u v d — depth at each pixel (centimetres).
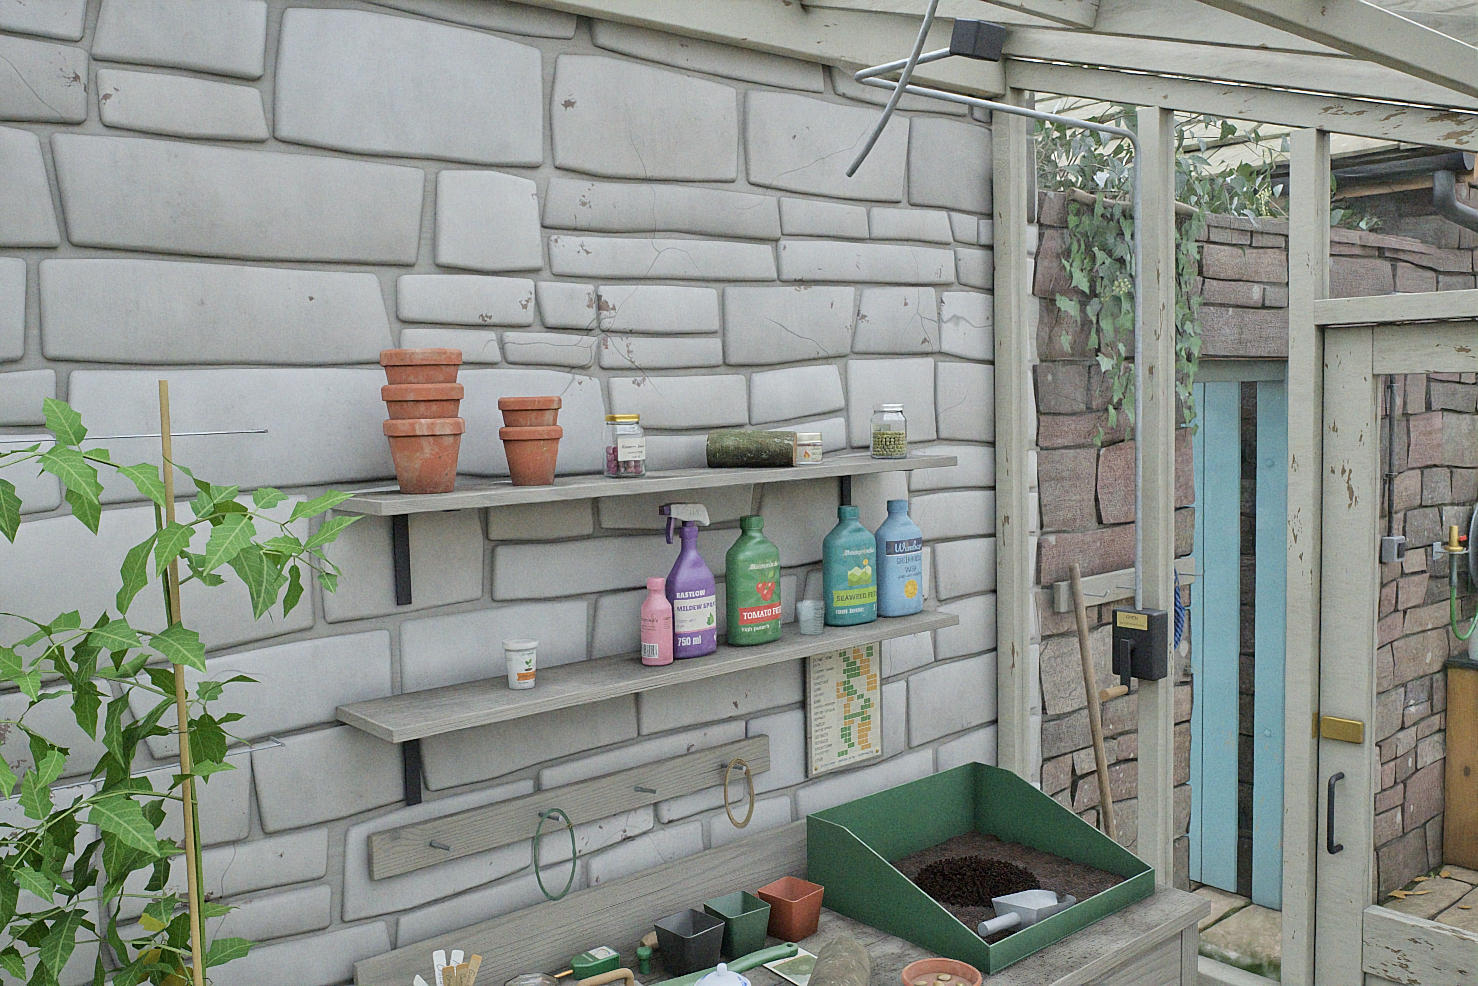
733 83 240.3
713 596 223.8
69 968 170.8
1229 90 243.9
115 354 171.4
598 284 222.7
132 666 154.6
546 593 217.2
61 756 133.4
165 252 175.8
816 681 258.5
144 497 175.1
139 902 176.4
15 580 164.6
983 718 295.7
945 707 287.2
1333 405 236.2
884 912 229.9
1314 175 232.8
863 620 248.7
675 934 212.0
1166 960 235.0
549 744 218.8
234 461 182.5
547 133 214.7
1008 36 278.8
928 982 209.0
